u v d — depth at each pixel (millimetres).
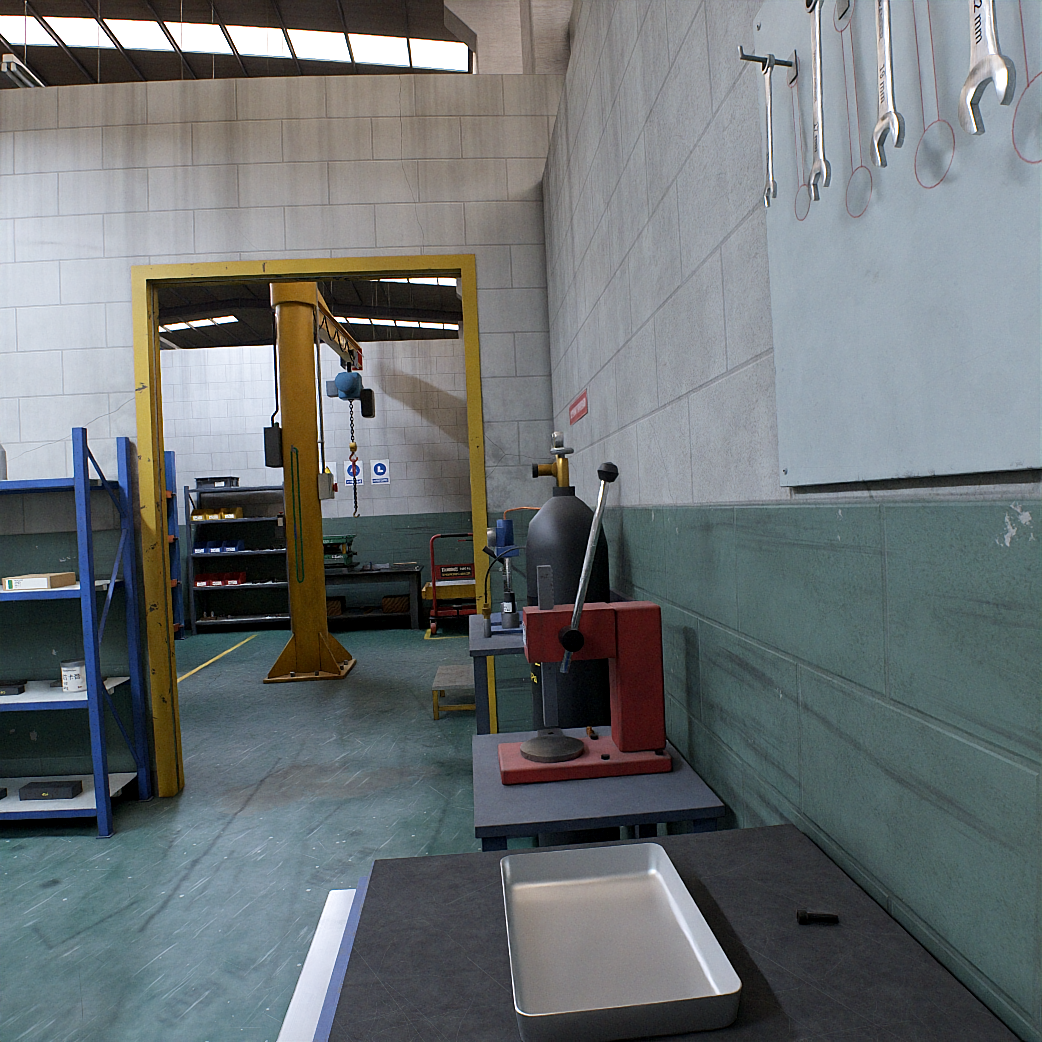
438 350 8278
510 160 3218
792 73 789
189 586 7677
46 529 3074
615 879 783
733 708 1136
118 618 3103
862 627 745
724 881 768
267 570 8151
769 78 782
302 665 5465
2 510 3058
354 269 3165
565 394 2828
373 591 8248
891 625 691
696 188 1186
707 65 1097
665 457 1462
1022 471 513
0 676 3064
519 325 3229
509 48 9420
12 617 3066
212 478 7751
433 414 8281
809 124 764
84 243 3074
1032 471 503
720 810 1132
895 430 644
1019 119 471
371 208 3172
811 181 685
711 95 1089
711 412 1176
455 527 8315
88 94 3066
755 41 883
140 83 3084
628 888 764
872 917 681
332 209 3158
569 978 617
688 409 1296
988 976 559
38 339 3063
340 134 3157
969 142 522
